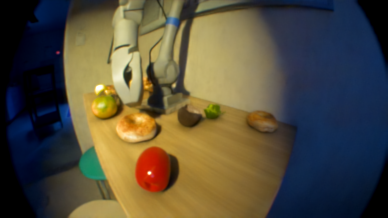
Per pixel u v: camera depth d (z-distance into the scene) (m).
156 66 0.412
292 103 0.365
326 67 0.266
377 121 0.159
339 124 0.264
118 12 0.250
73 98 0.846
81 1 0.606
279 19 0.320
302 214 0.363
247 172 0.189
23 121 1.420
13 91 1.303
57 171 0.794
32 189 0.456
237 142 0.272
